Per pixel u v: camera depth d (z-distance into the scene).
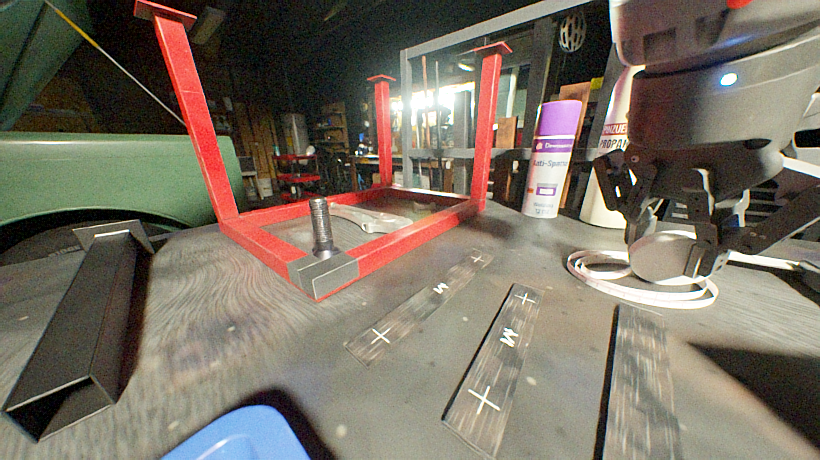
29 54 1.450
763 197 1.473
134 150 1.037
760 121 0.123
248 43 4.270
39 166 0.870
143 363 0.147
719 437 0.107
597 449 0.104
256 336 0.168
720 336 0.163
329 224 0.271
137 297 0.213
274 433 0.086
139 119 3.732
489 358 0.145
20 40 1.312
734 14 0.102
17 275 0.253
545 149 0.396
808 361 0.144
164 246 0.324
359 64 3.995
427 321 0.180
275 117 5.219
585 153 0.465
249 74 4.693
